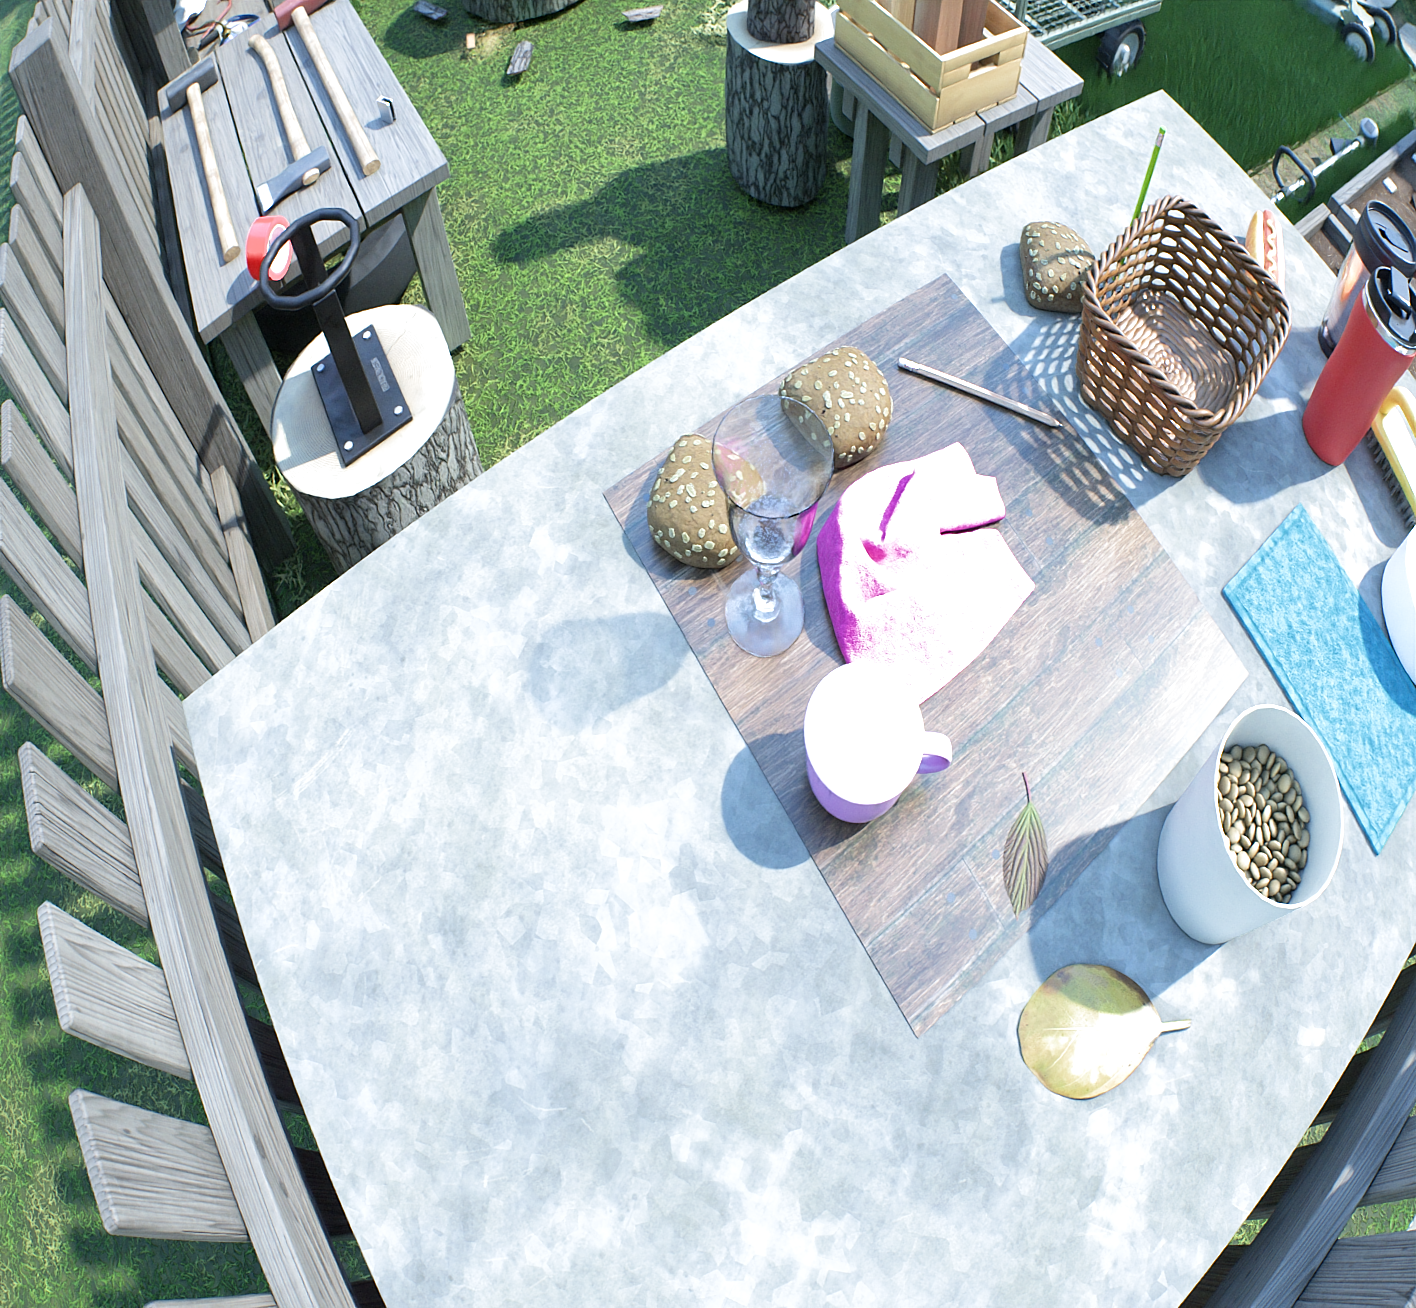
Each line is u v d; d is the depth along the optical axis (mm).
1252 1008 630
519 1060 642
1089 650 761
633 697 755
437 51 2860
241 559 1603
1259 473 837
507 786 726
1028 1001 649
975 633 763
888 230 965
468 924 682
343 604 795
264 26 2137
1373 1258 460
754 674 759
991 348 895
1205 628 766
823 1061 639
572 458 849
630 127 2608
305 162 1775
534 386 2206
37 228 944
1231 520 814
